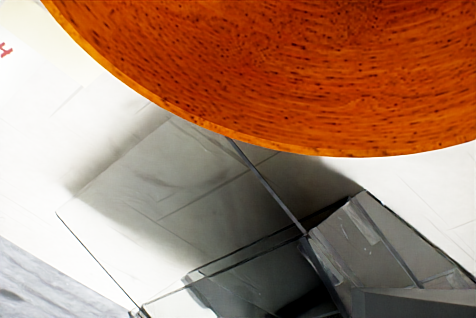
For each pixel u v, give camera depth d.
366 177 0.213
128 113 0.211
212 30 0.135
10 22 0.187
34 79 0.207
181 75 0.130
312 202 0.230
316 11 0.138
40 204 0.270
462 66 0.123
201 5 0.135
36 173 0.251
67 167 0.243
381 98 0.131
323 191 0.224
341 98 0.134
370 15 0.136
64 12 0.113
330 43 0.137
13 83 0.210
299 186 0.224
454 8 0.126
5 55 0.199
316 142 0.129
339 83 0.135
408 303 0.112
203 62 0.133
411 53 0.131
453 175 0.204
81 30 0.117
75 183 0.251
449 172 0.203
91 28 0.118
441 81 0.126
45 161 0.243
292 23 0.139
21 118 0.225
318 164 0.213
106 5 0.122
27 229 0.291
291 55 0.138
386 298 0.123
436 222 0.226
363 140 0.127
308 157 0.211
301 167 0.216
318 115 0.133
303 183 0.223
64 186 0.254
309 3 0.138
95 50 0.119
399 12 0.133
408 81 0.130
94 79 0.200
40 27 0.186
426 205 0.219
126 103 0.207
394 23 0.133
